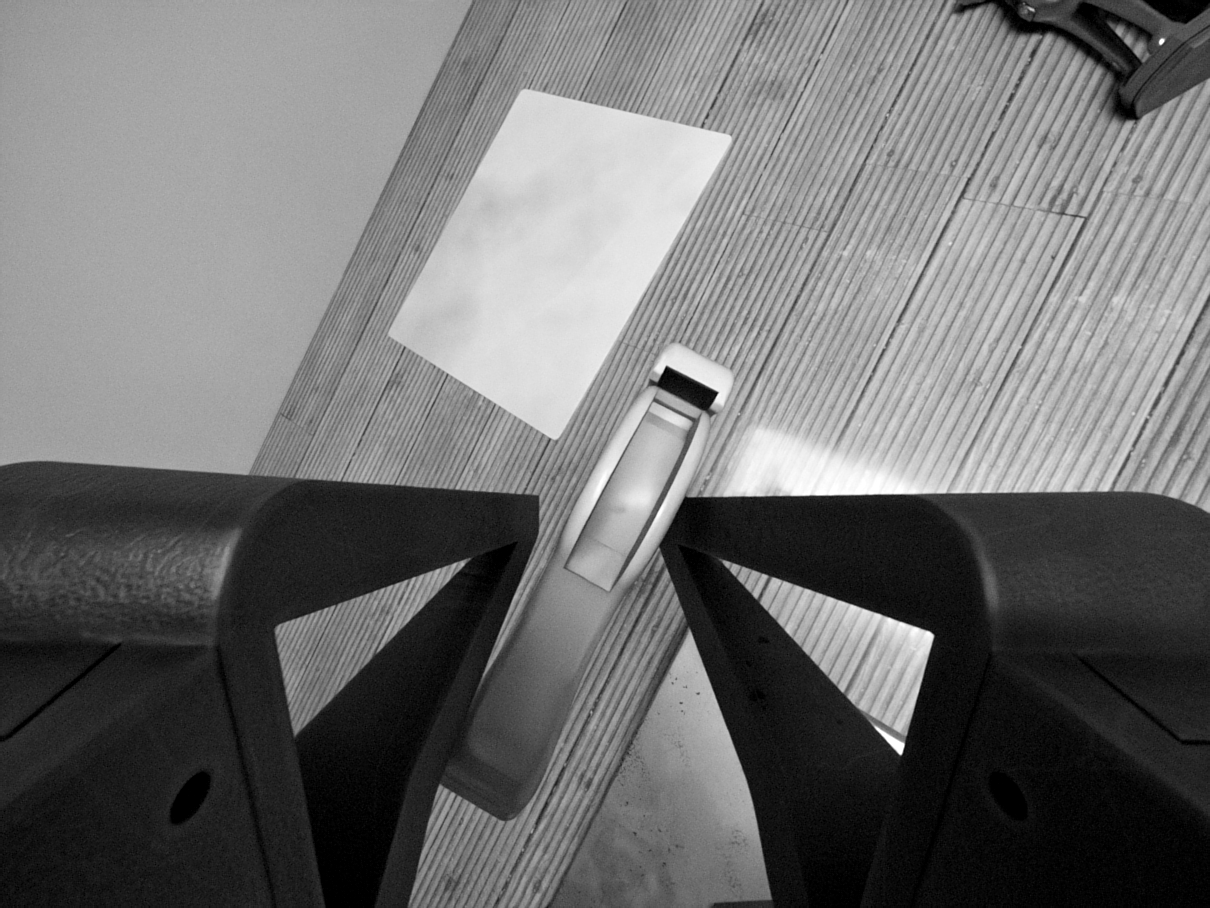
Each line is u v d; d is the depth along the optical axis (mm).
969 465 250
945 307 266
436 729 51
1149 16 226
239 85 343
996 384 251
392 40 417
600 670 307
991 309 257
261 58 347
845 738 51
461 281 404
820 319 290
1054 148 259
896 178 287
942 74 287
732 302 313
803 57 323
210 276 377
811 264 298
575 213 370
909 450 261
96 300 328
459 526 55
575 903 275
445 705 54
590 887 274
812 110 314
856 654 255
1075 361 240
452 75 457
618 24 389
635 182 354
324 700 390
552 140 391
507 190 401
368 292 451
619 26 388
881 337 276
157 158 324
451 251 414
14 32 256
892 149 291
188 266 363
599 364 340
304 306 450
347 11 380
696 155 338
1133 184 243
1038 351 247
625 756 279
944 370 261
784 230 308
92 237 313
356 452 422
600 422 336
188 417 407
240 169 365
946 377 260
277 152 380
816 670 60
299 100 378
